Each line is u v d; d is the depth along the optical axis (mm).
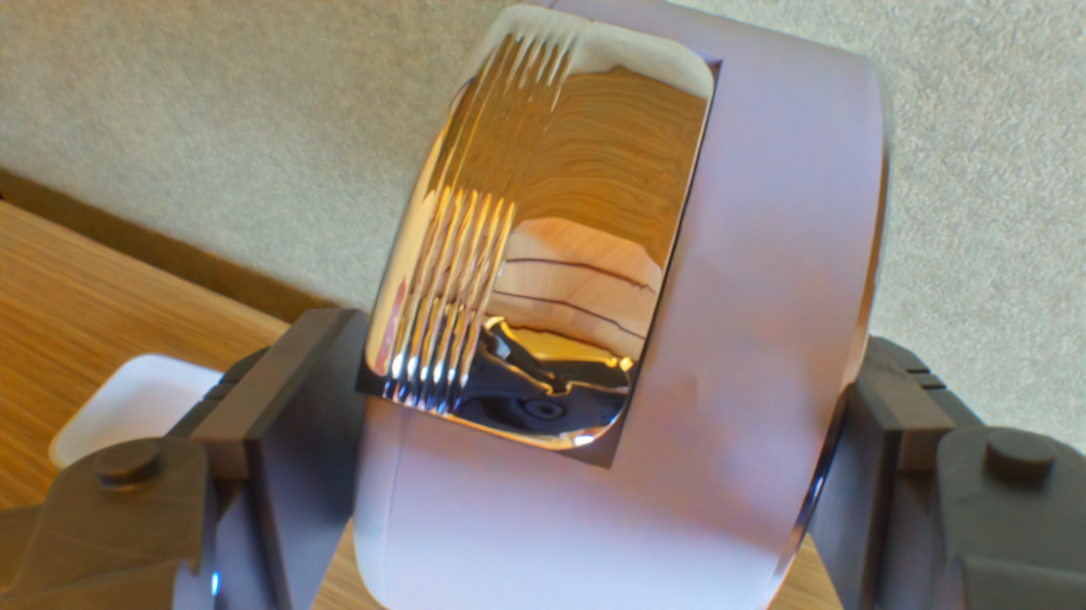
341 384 91
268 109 311
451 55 254
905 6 183
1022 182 196
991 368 234
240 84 309
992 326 225
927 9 181
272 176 337
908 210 216
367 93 281
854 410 72
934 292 227
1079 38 169
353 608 248
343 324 93
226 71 308
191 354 327
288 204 344
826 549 81
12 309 344
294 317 401
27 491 274
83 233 456
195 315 345
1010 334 224
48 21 342
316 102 296
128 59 332
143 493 57
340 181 318
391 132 288
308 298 383
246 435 67
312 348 86
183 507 55
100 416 294
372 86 278
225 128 331
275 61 292
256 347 332
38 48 359
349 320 95
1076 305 209
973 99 189
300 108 302
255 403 73
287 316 403
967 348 234
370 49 268
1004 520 50
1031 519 50
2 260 370
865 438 69
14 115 409
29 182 449
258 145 328
